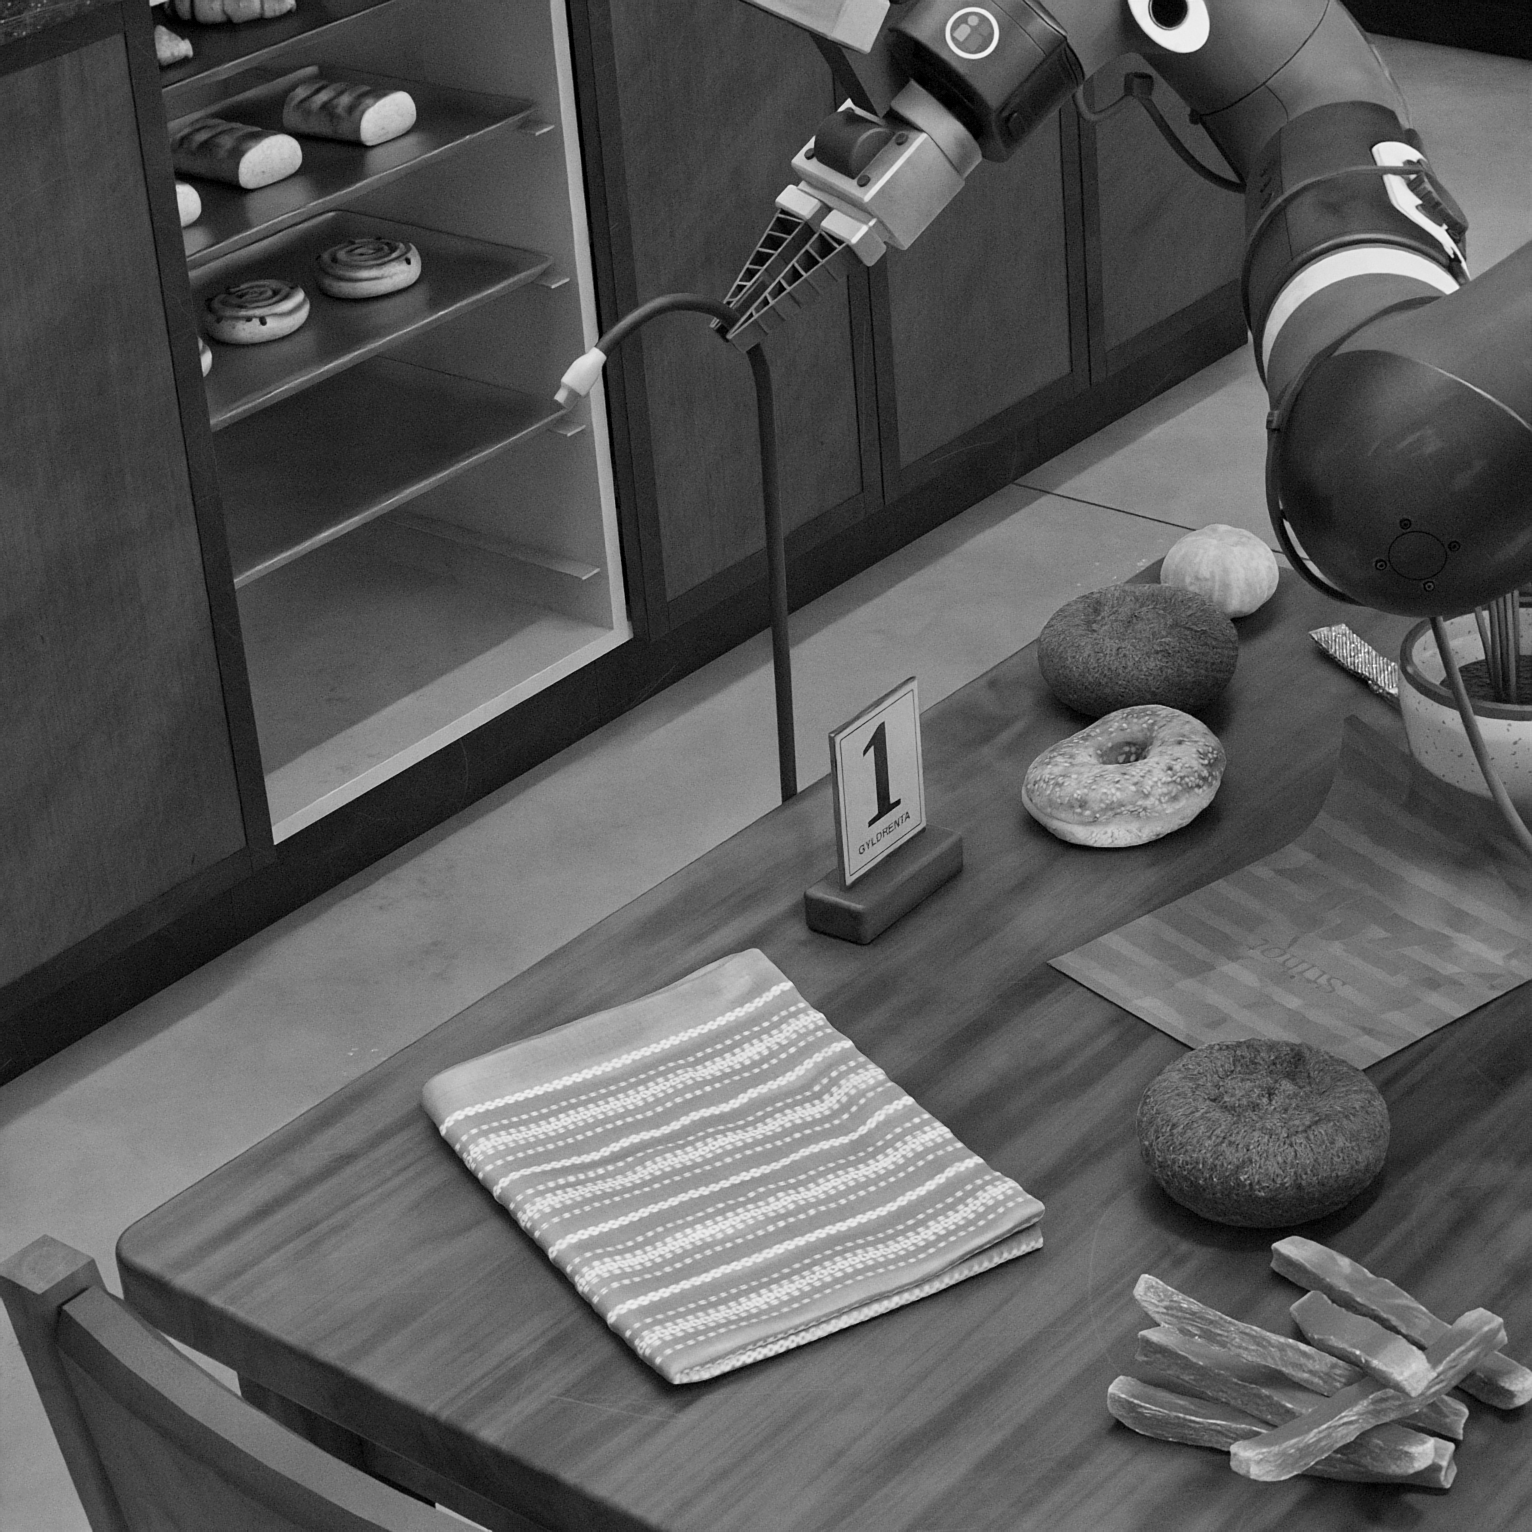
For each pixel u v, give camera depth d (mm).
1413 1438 1263
